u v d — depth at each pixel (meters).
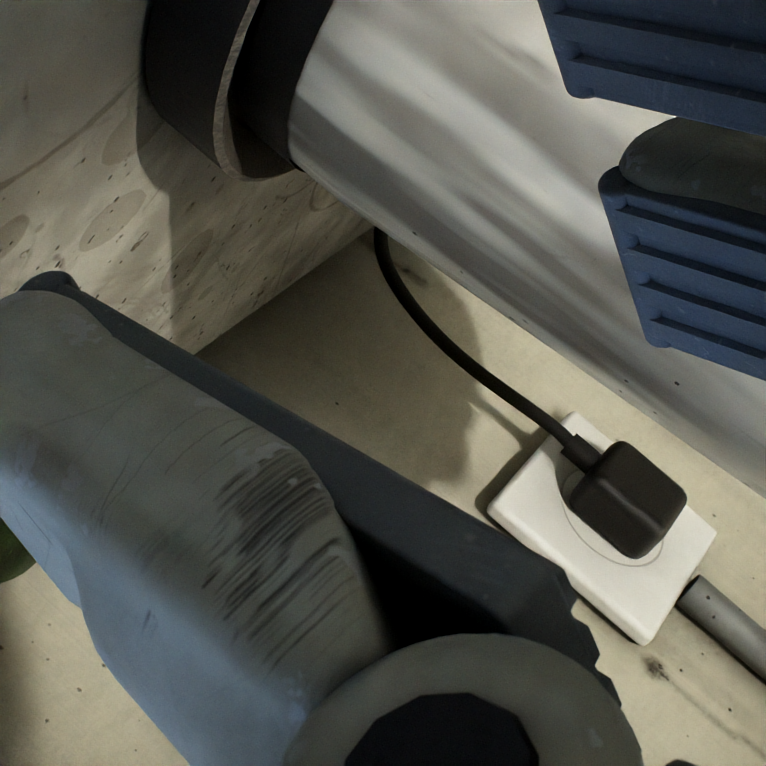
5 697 0.458
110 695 0.475
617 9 0.114
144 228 0.407
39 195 0.332
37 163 0.319
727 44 0.108
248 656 0.070
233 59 0.303
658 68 0.116
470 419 0.643
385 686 0.063
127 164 0.363
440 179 0.308
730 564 0.661
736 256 0.125
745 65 0.108
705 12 0.107
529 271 0.314
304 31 0.301
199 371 0.084
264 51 0.312
